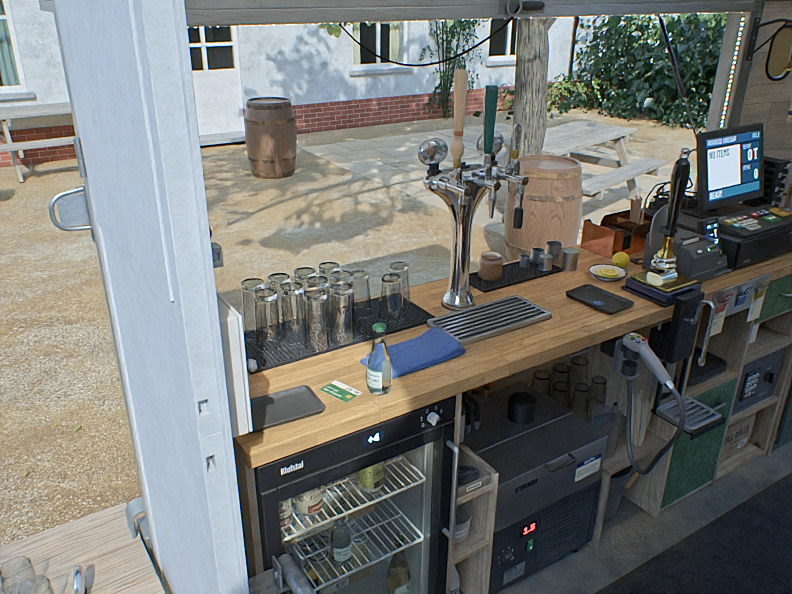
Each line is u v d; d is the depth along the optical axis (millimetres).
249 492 1447
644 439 2392
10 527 3081
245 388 1202
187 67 892
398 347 1742
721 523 2486
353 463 1562
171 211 962
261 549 1523
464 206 1742
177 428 1285
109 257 1502
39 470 3440
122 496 3271
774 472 2752
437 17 1813
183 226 979
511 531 2062
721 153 2359
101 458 3525
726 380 2436
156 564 1954
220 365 1076
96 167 1335
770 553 2356
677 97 11672
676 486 2511
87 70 1199
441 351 1730
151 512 1832
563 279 2207
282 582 1306
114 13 953
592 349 2590
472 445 2110
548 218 5449
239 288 5480
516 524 2063
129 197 1140
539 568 2226
